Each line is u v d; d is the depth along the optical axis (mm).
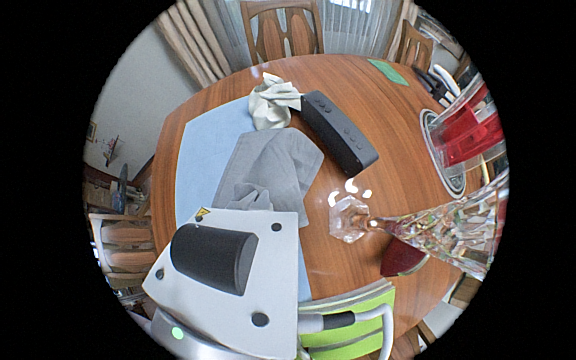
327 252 179
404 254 113
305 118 229
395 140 217
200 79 571
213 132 251
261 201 107
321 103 173
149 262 310
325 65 294
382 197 193
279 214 78
